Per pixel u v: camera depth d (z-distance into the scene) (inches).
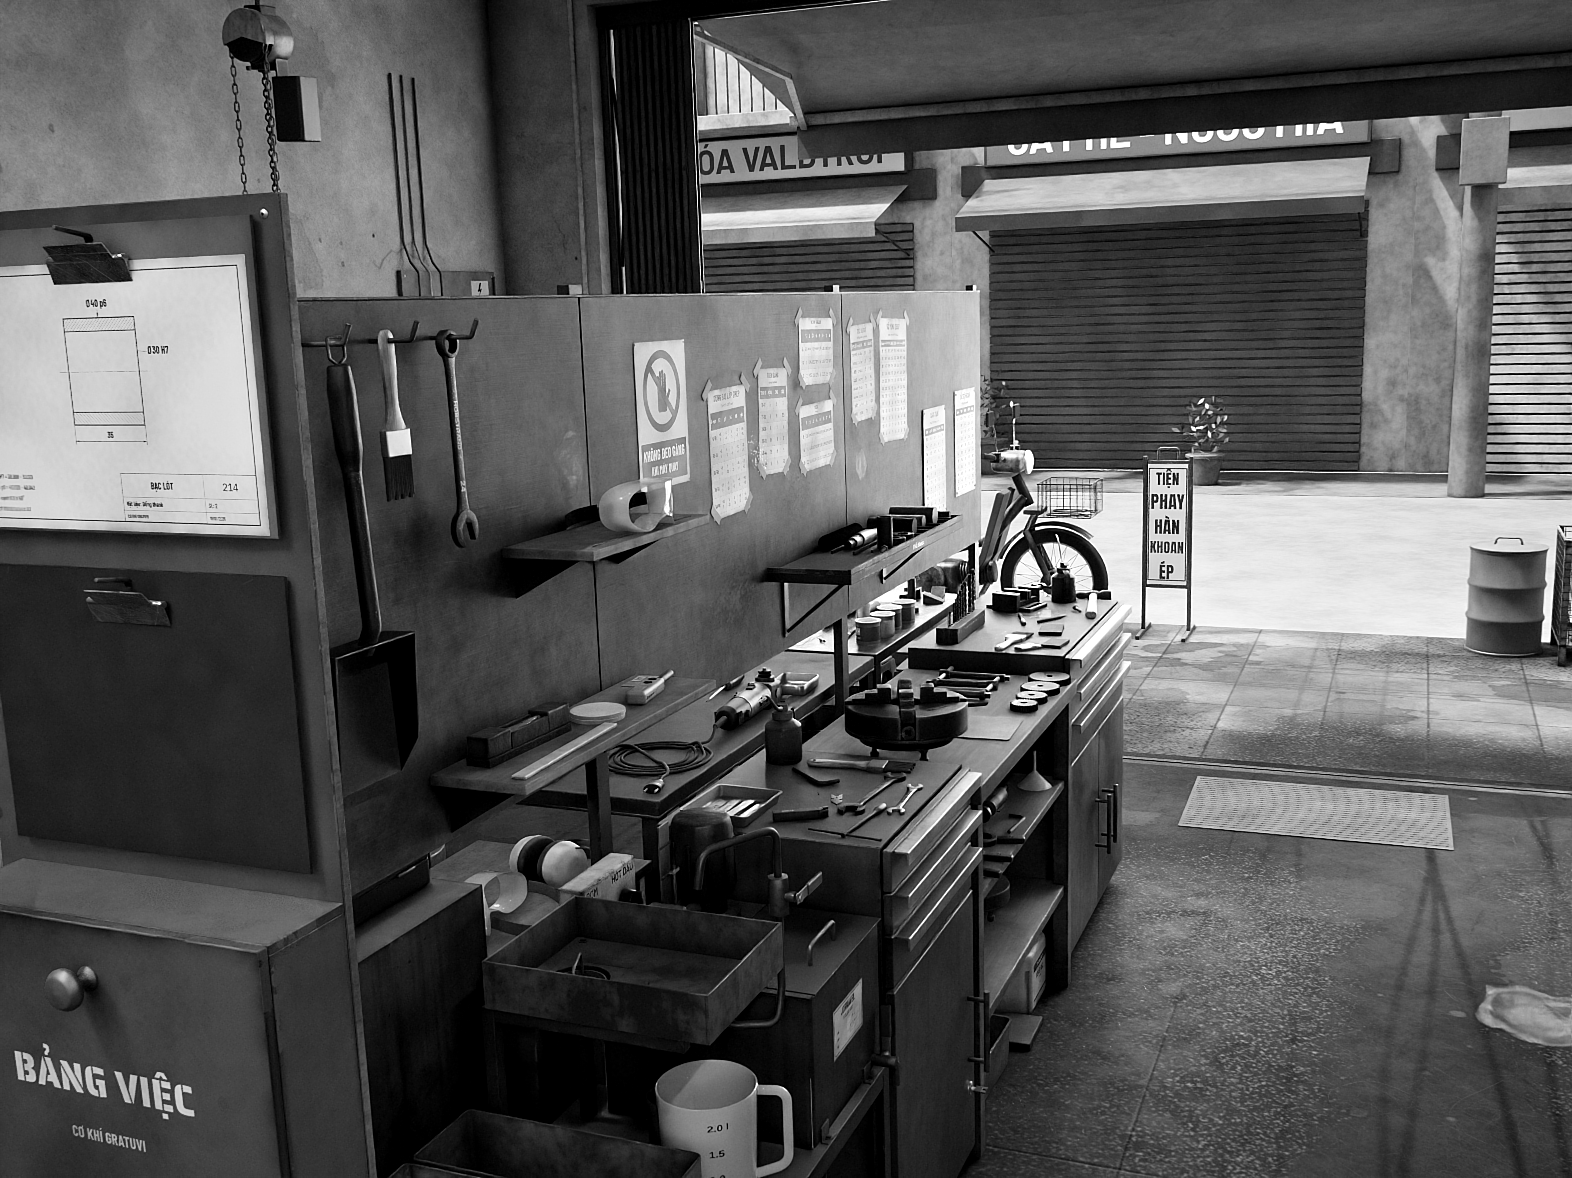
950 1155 115.24
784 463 124.30
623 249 244.39
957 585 316.72
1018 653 152.11
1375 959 158.12
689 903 97.91
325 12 205.92
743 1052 89.61
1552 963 155.89
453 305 81.08
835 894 100.77
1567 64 243.48
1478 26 231.46
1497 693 259.30
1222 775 219.93
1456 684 265.98
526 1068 96.16
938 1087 111.37
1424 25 232.03
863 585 143.56
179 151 182.97
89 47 170.10
